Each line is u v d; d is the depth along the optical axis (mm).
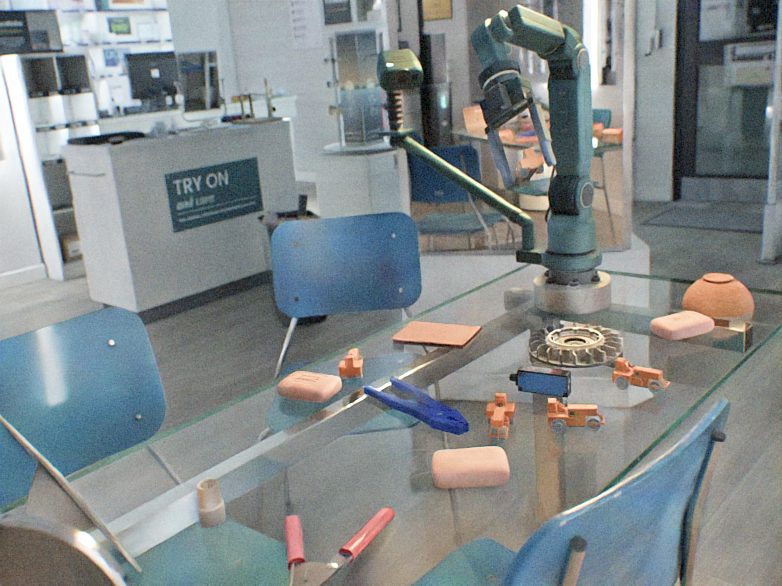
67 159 4230
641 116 6002
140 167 4057
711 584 1907
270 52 8617
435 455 971
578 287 1486
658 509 851
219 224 4456
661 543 912
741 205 5675
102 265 4269
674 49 5723
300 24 8184
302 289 2167
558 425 1050
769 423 2626
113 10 7640
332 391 1212
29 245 5323
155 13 7970
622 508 777
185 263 4320
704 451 907
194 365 3589
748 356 1256
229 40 8952
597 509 743
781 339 3290
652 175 6057
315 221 2166
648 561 897
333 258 2168
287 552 821
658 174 6024
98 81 7765
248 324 4084
